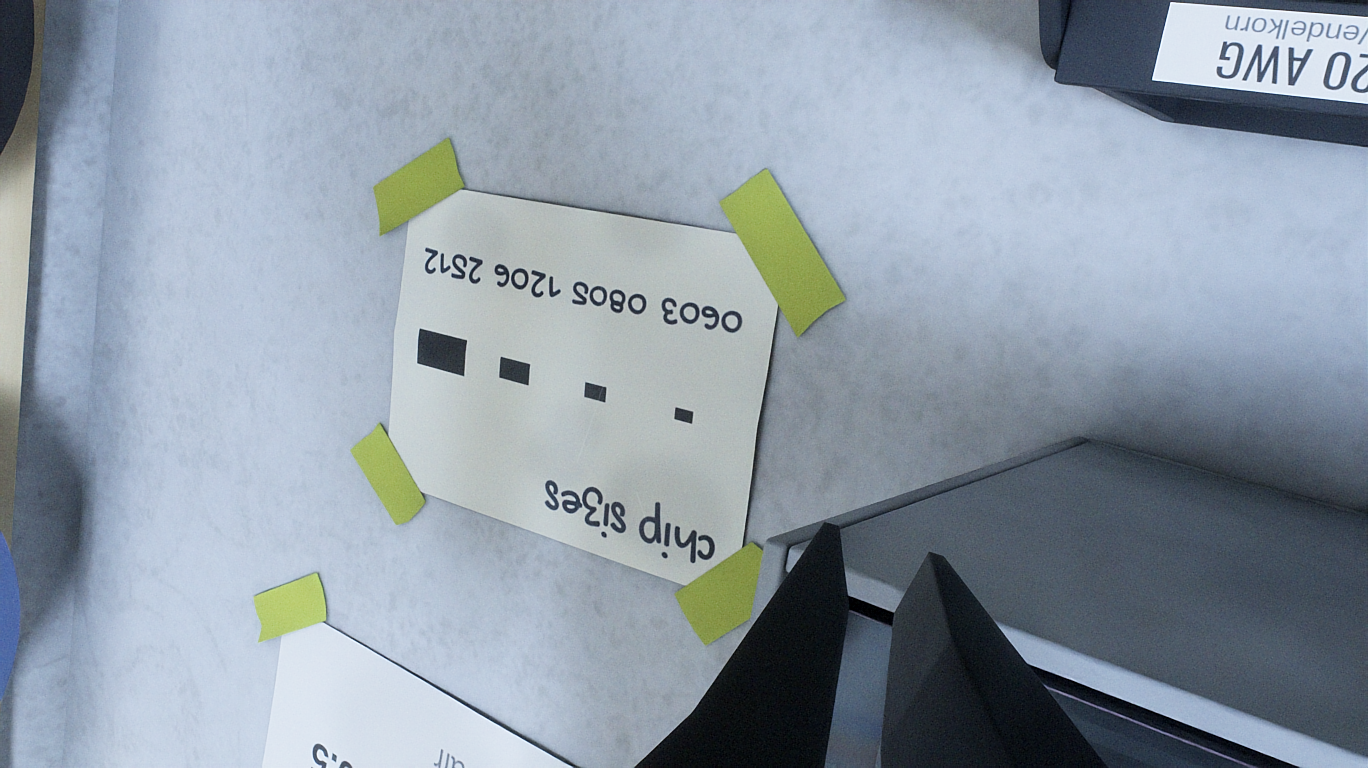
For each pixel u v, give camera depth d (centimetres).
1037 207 29.7
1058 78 20.3
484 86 39.6
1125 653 15.1
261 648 48.3
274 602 47.4
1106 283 28.9
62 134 50.1
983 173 30.4
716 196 34.9
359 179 43.2
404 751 43.8
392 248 42.5
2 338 48.8
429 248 41.3
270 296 46.4
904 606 12.4
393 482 43.1
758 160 34.0
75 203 51.3
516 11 38.6
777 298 33.9
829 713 9.0
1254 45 18.6
